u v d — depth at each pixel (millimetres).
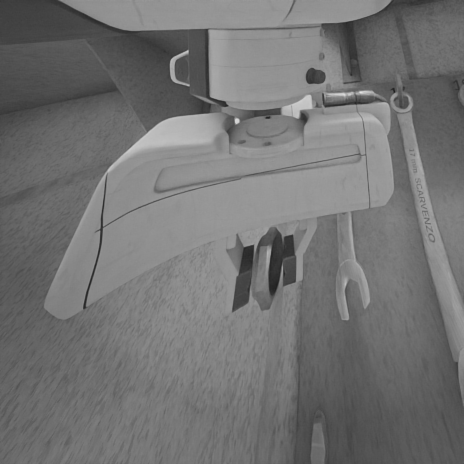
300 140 198
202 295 343
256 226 197
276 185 198
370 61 424
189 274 355
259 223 197
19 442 356
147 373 338
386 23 451
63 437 346
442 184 315
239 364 316
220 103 188
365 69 420
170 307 350
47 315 389
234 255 208
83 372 357
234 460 304
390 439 274
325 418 284
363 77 414
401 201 317
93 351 361
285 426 298
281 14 102
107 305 372
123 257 182
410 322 283
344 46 390
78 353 365
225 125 209
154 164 178
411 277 291
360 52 436
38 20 75
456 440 269
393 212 314
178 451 316
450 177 317
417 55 410
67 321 380
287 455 295
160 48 392
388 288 292
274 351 311
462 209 302
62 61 409
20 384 372
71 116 523
